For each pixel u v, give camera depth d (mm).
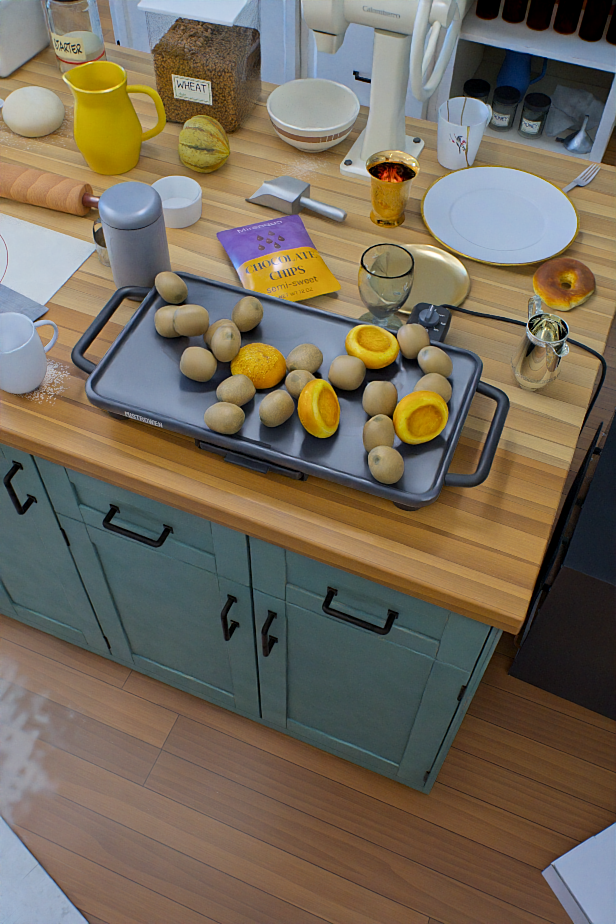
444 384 1144
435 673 1283
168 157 1590
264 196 1480
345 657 1382
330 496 1148
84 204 1461
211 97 1572
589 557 1558
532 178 1535
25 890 1665
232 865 1709
